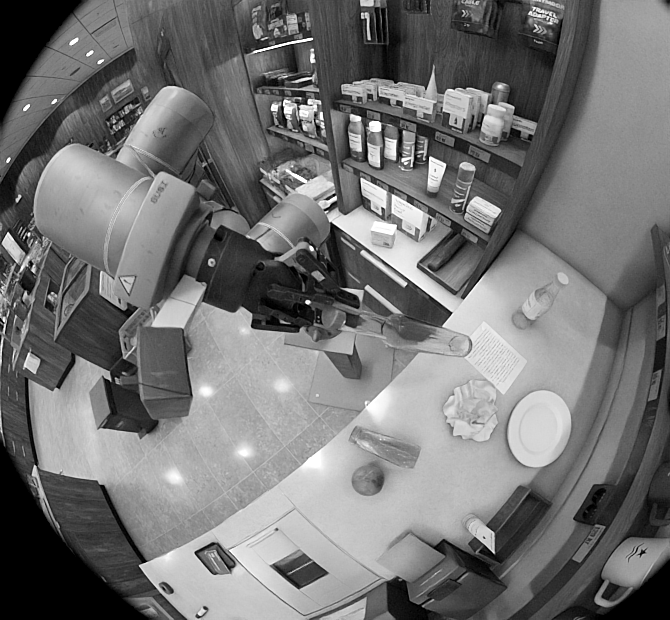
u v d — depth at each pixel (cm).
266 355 153.1
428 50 58.0
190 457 108.2
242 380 142.8
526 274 73.9
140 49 64.3
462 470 44.3
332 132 80.2
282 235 38.6
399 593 23.1
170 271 14.2
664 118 19.8
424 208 76.5
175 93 15.9
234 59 77.3
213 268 16.9
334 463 46.7
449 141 53.1
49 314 105.2
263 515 37.5
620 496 10.8
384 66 72.3
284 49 89.4
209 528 79.1
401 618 13.7
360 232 110.3
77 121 216.2
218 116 94.7
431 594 18.0
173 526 71.0
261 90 94.0
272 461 114.4
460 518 37.1
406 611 16.4
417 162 89.8
